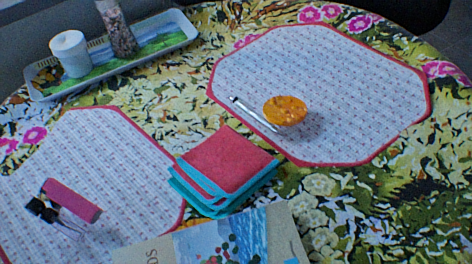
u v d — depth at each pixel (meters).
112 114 1.089
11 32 1.234
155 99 1.103
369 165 0.884
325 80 1.057
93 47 1.268
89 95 1.150
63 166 1.002
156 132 1.029
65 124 1.091
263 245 0.777
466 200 0.790
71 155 1.020
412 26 1.311
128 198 0.917
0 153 1.055
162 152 0.985
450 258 0.724
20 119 1.124
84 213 0.845
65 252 0.856
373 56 1.086
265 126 0.961
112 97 1.132
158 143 1.004
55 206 0.881
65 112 1.120
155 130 1.034
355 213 0.820
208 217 0.861
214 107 1.054
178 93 1.105
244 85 1.086
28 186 0.978
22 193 0.968
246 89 1.075
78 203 0.848
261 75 1.102
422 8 1.268
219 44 1.209
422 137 0.905
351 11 1.189
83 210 0.846
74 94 1.158
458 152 0.866
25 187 0.978
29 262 0.853
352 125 0.956
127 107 1.099
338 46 1.130
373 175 0.868
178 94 1.102
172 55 1.208
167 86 1.128
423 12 1.274
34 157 1.033
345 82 1.043
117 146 1.017
